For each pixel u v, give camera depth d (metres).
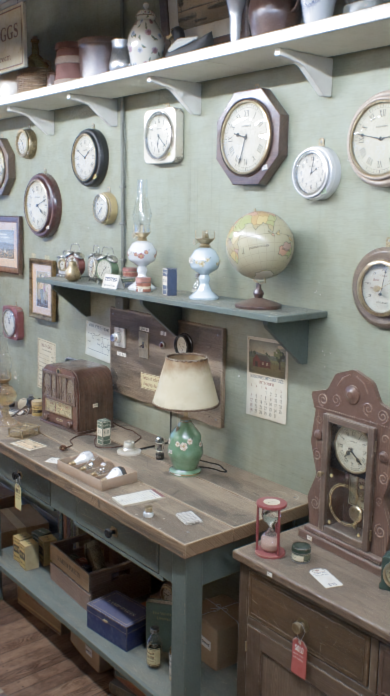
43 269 3.952
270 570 2.180
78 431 3.321
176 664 2.388
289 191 2.576
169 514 2.463
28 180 4.027
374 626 1.899
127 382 3.439
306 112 2.483
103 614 2.868
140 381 3.356
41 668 3.063
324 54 2.318
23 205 4.100
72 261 3.372
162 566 2.412
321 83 2.360
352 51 2.271
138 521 2.422
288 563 2.220
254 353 2.791
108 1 3.290
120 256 3.419
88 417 3.343
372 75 2.270
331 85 2.390
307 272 2.550
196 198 2.963
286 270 2.624
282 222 2.468
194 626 2.357
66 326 3.869
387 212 2.276
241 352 2.849
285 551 2.299
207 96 2.853
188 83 2.832
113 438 3.276
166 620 2.772
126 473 2.739
